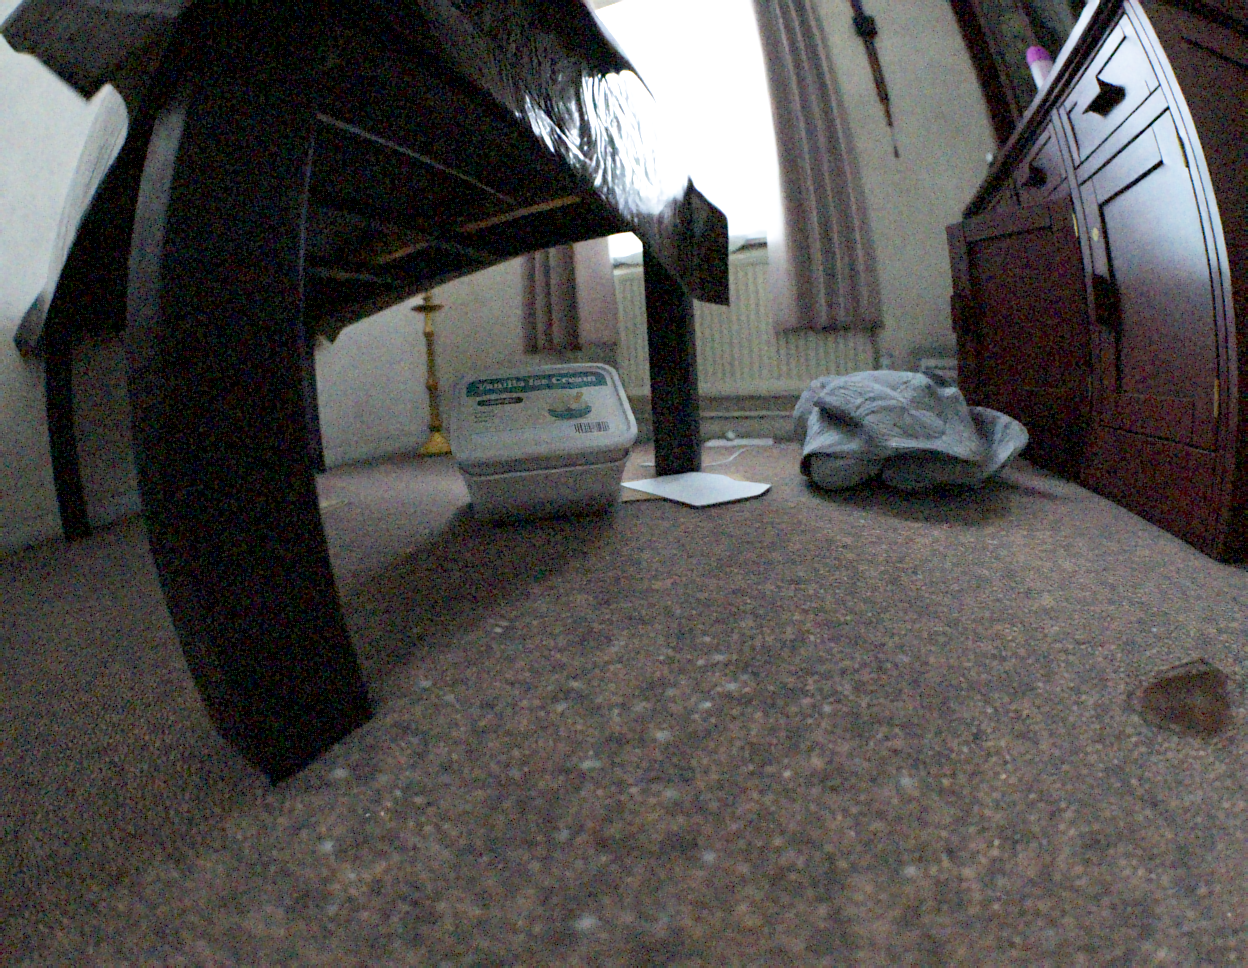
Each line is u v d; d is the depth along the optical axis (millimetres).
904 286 1413
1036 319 734
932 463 697
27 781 86
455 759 228
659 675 312
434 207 955
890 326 1463
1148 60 204
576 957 116
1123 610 276
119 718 189
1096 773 144
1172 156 255
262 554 197
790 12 1137
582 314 1686
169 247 131
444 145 689
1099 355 593
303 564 221
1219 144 173
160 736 189
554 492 676
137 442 166
